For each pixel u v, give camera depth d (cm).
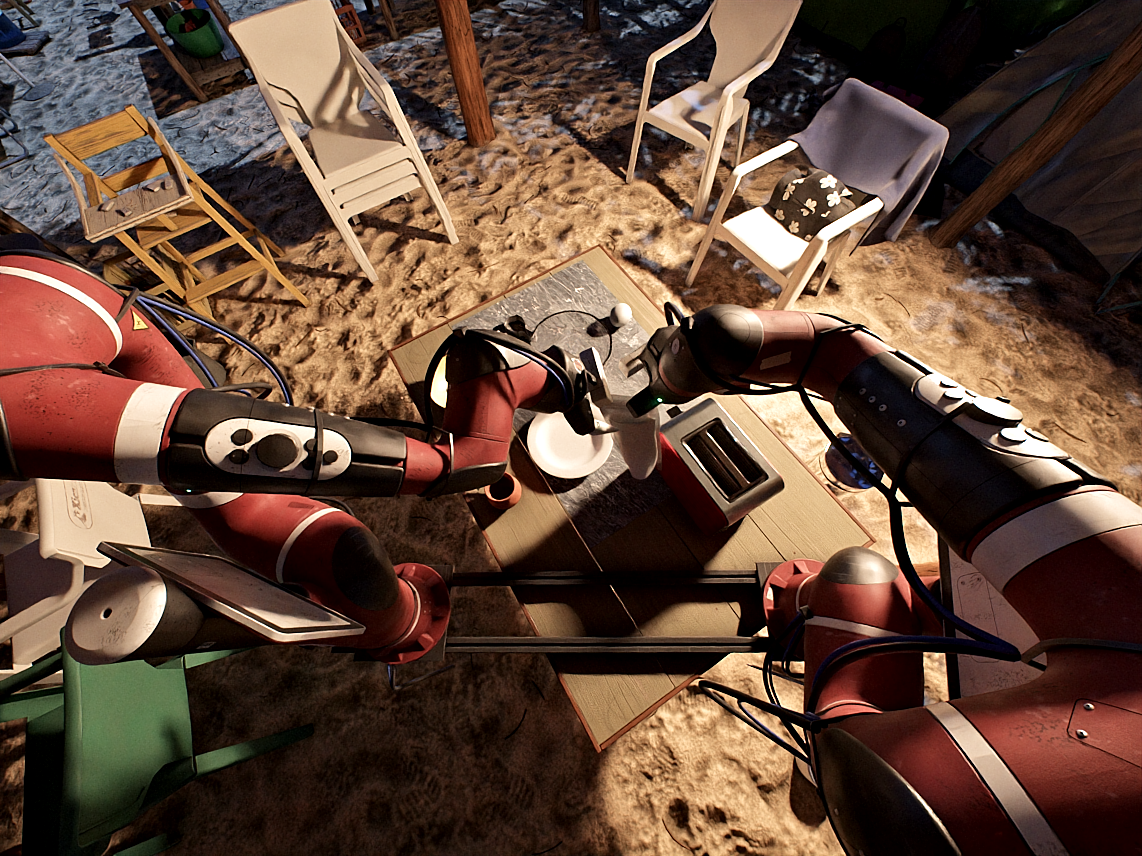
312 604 53.6
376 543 65.3
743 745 141.7
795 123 278.3
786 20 194.9
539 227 250.1
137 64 358.5
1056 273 216.0
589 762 142.2
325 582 59.7
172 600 37.2
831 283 221.7
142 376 45.0
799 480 102.4
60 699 128.5
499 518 102.4
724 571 91.8
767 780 137.6
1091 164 204.7
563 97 304.5
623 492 103.4
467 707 150.6
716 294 222.4
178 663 123.7
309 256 250.5
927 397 33.0
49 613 111.3
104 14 402.3
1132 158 194.7
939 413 32.0
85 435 30.1
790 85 295.7
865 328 42.9
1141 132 192.1
